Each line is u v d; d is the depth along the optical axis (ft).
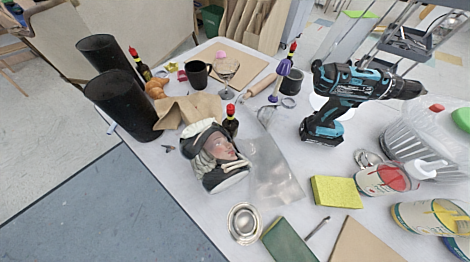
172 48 5.343
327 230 1.103
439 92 5.428
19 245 2.734
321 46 5.557
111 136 4.106
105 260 2.637
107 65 1.440
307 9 6.306
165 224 2.960
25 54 5.985
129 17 3.417
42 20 2.694
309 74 2.212
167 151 1.412
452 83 5.749
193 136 1.059
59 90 5.127
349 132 1.618
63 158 3.714
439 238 1.087
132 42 3.736
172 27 4.916
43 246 2.732
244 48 2.617
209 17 6.483
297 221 1.133
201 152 1.047
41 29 2.880
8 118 4.397
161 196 3.253
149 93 1.744
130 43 3.695
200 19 8.415
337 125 1.389
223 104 1.826
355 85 0.915
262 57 2.458
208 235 1.073
